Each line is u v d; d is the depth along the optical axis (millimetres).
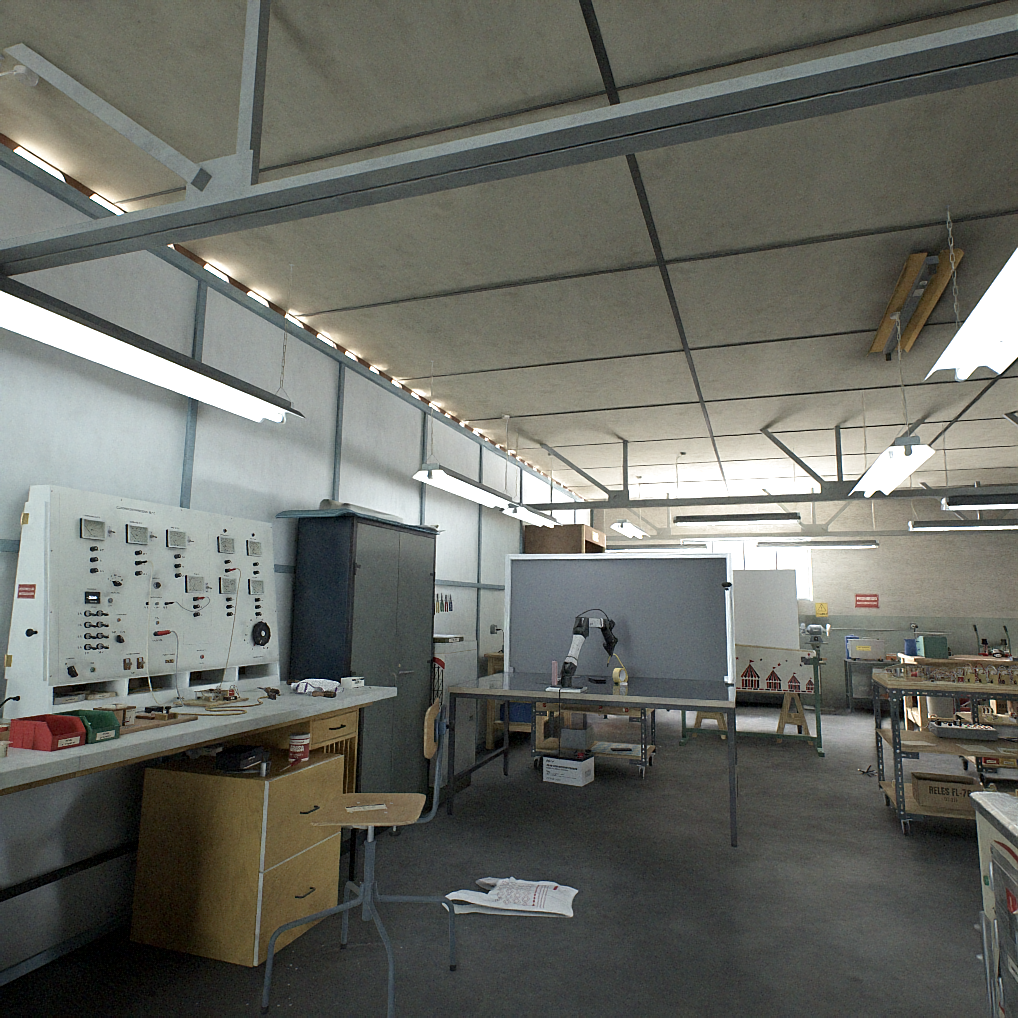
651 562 5435
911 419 6123
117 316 2977
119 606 2708
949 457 7594
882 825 4362
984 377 5003
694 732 6953
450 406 5907
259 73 1868
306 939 2781
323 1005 2327
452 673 4912
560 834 4098
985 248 3232
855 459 7760
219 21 2028
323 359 4390
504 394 5552
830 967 2620
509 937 2818
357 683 3445
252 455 3740
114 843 2876
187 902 2693
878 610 9700
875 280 3556
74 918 2702
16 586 2487
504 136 1557
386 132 2491
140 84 2279
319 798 2950
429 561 4794
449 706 4543
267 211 1772
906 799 4405
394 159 1646
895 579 9685
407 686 4437
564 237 3182
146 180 2796
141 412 3075
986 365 2764
